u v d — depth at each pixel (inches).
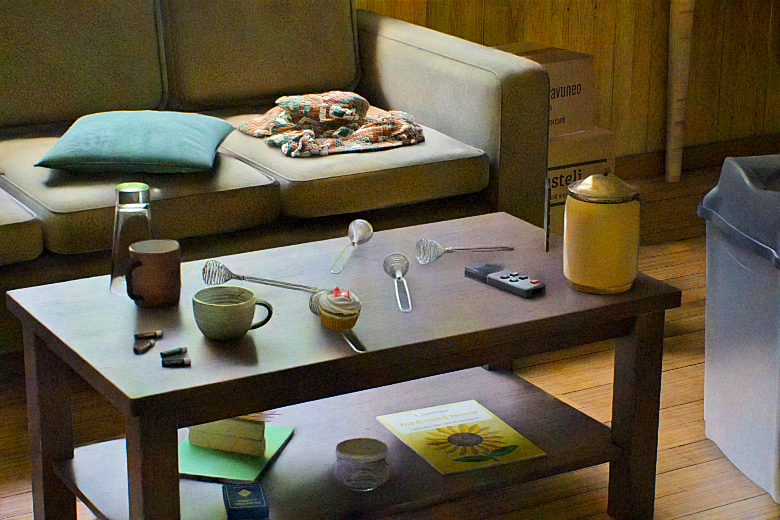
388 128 156.84
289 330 112.10
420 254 125.73
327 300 110.45
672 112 208.76
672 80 207.81
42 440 119.79
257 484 115.76
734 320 131.46
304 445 123.63
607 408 144.86
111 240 141.14
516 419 128.27
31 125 160.23
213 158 146.31
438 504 116.44
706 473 133.08
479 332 112.39
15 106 158.26
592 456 122.18
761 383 128.32
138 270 115.03
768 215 125.08
